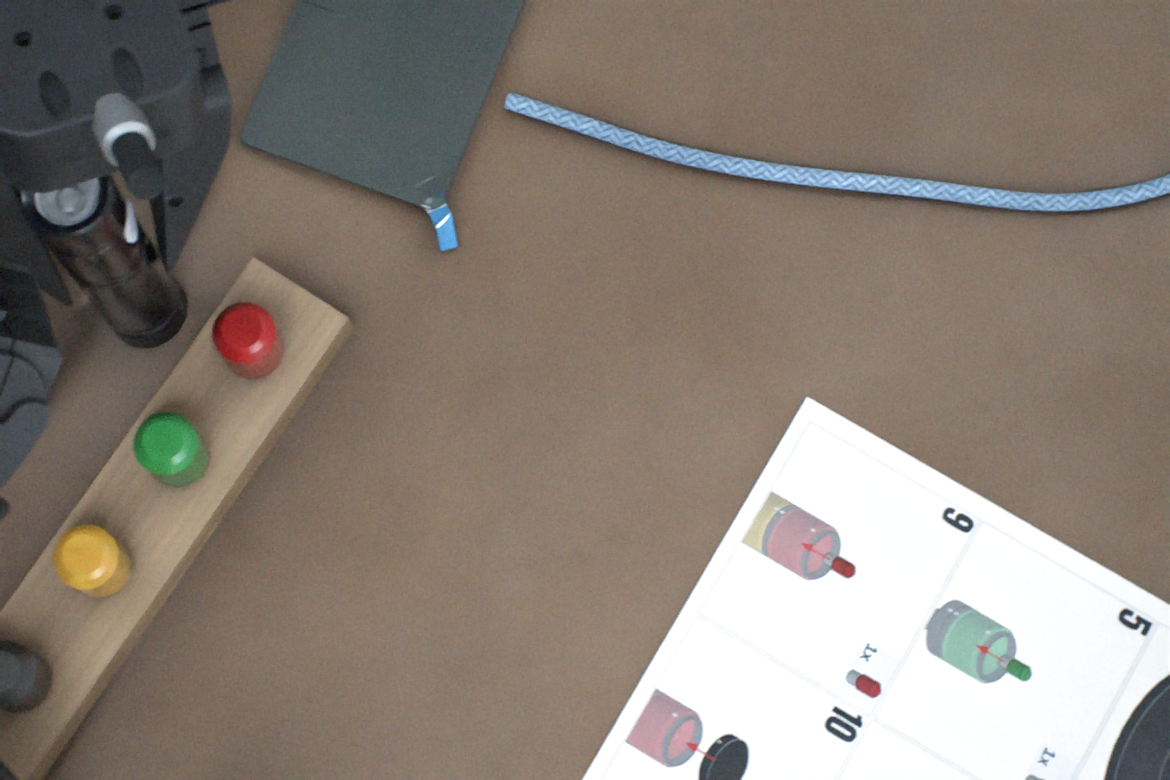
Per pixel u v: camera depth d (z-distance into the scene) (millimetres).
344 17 685
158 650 641
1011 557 649
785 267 671
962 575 648
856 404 661
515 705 638
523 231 673
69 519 634
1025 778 634
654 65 687
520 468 655
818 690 639
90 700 630
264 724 636
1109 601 647
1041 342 666
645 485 654
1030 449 658
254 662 641
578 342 665
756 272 671
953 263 672
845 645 643
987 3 693
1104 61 688
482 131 681
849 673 641
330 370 662
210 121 559
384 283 669
